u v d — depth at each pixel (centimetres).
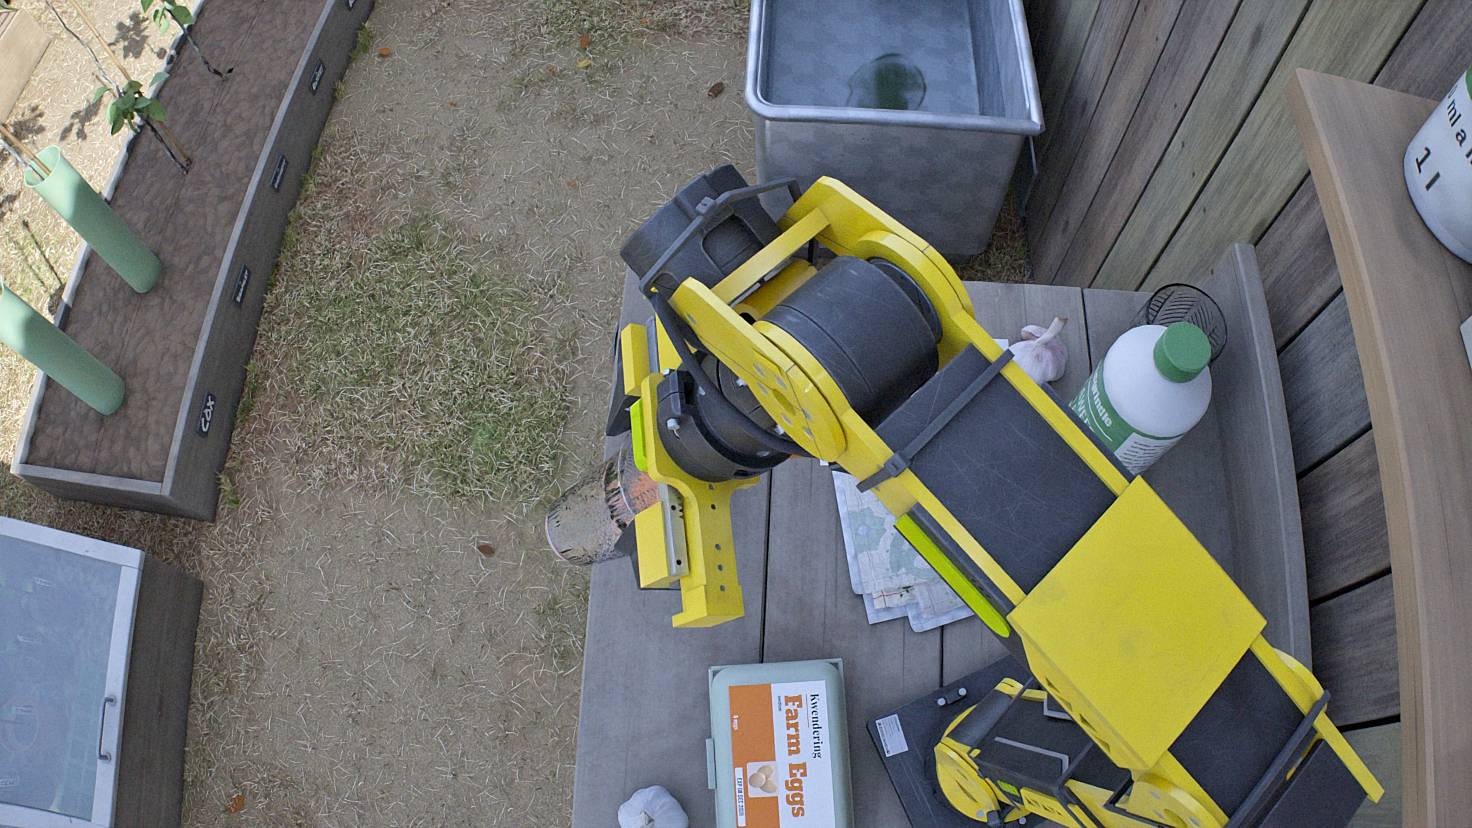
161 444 159.0
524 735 154.4
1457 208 36.1
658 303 34.6
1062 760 42.7
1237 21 87.3
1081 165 150.4
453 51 218.3
